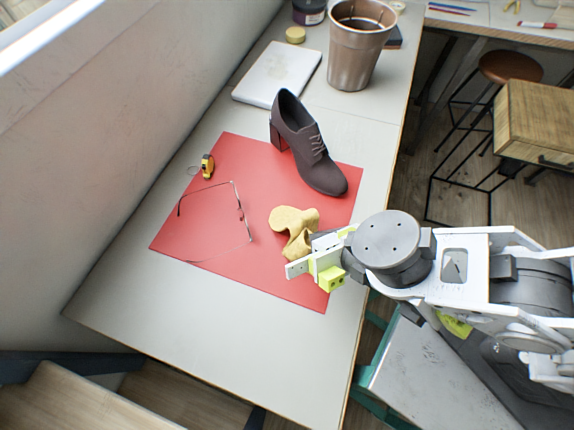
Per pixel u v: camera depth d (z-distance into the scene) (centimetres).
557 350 19.8
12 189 32.8
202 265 48.1
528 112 95.2
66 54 33.3
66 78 34.2
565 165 89.9
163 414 66.3
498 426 34.5
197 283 46.7
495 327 21.1
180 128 60.9
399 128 64.5
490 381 36.0
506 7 107.4
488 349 36.2
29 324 40.4
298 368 40.3
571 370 25.0
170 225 52.1
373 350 117.3
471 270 21.5
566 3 94.8
